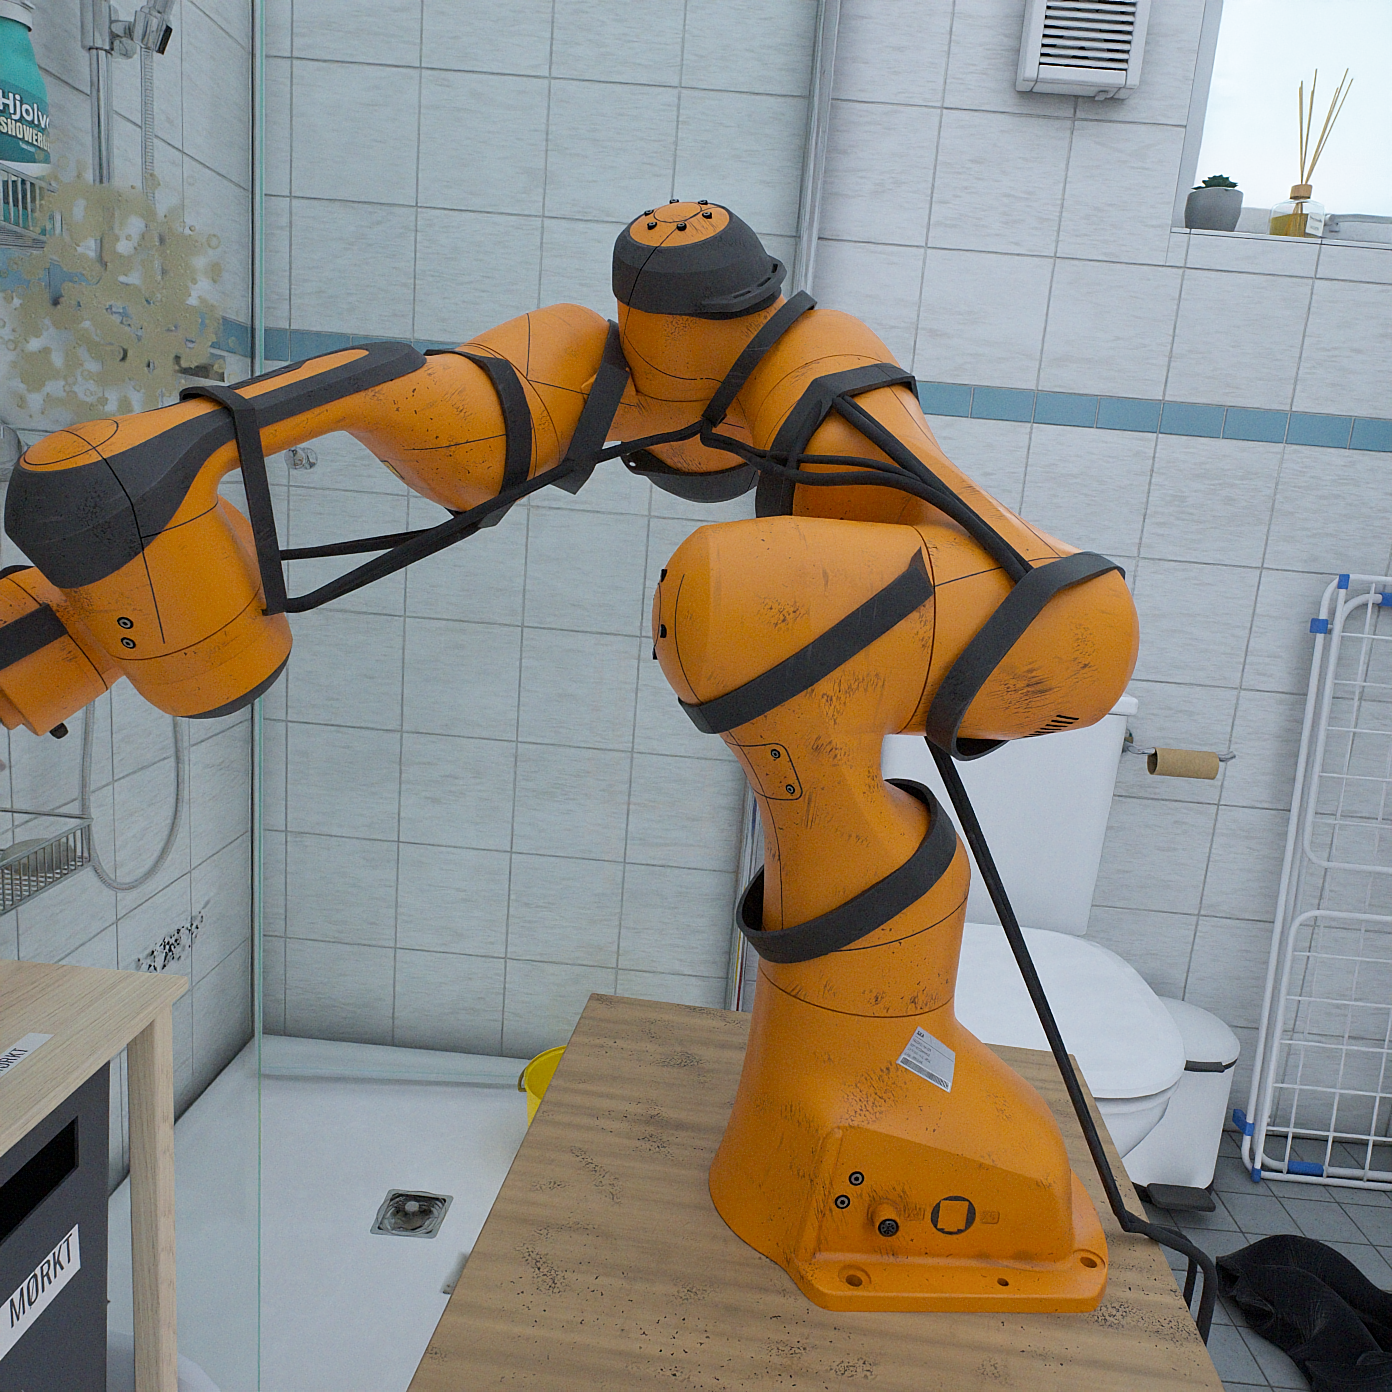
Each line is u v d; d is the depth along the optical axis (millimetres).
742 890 1788
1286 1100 1904
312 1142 1659
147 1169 880
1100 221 1639
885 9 1595
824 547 511
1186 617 1748
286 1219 1488
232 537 610
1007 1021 1322
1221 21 1740
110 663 654
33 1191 874
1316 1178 1781
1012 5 1587
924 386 1695
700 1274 551
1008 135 1622
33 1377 775
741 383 707
